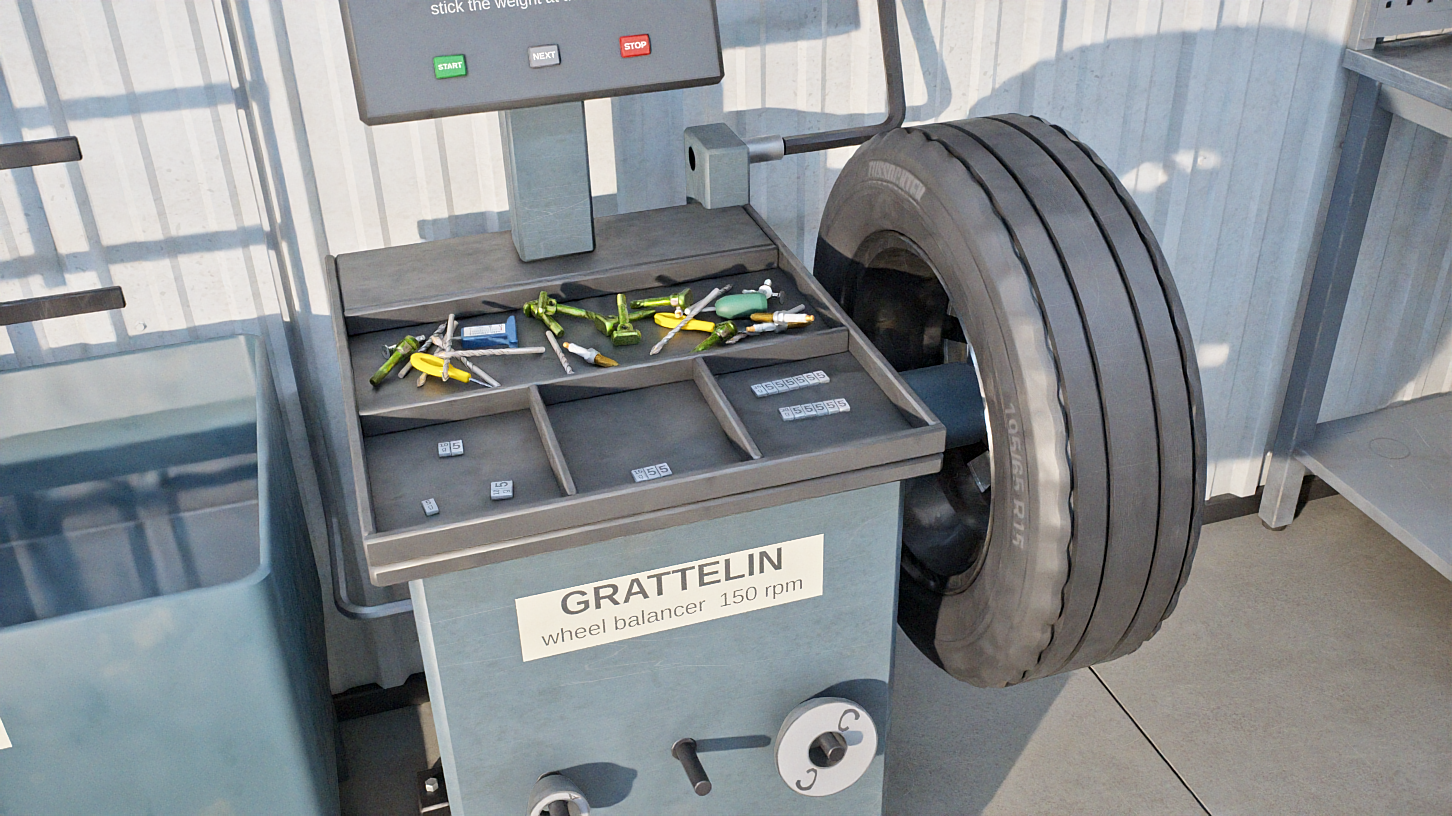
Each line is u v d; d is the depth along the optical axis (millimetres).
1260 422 2397
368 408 1272
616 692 1296
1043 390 1196
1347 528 2472
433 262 1555
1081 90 1958
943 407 1453
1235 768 1975
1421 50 2016
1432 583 2330
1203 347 2292
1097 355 1203
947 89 1895
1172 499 1238
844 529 1281
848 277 1598
